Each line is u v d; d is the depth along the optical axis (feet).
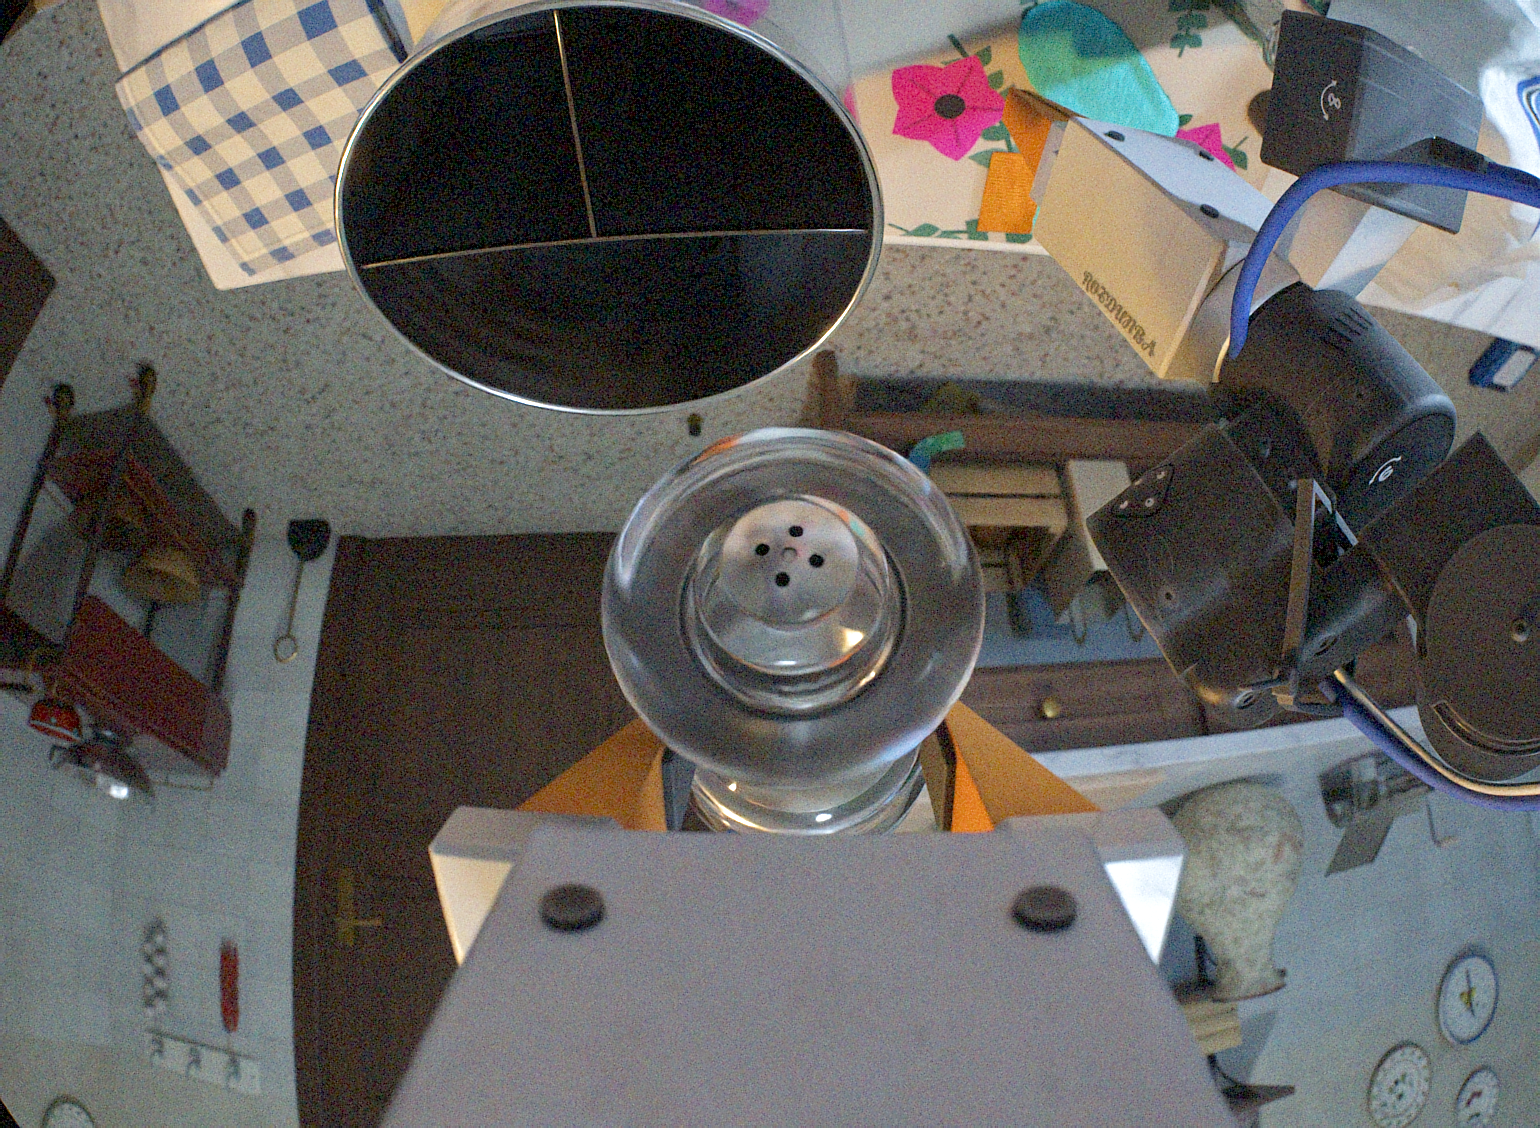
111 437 5.275
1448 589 0.514
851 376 5.737
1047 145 0.934
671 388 1.027
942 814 0.489
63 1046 3.854
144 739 4.709
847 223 0.801
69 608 5.105
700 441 6.271
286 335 4.762
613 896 0.256
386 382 5.328
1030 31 1.121
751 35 0.590
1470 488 0.524
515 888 0.256
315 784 5.933
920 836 0.295
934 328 5.353
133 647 4.429
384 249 0.785
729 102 0.906
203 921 5.278
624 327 1.078
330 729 6.170
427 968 5.454
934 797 0.518
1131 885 0.329
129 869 5.333
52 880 4.373
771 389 5.807
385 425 5.732
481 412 5.740
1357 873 6.241
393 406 5.559
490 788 6.164
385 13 0.984
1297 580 0.602
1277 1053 5.485
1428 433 0.602
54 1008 3.915
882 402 6.003
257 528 6.739
